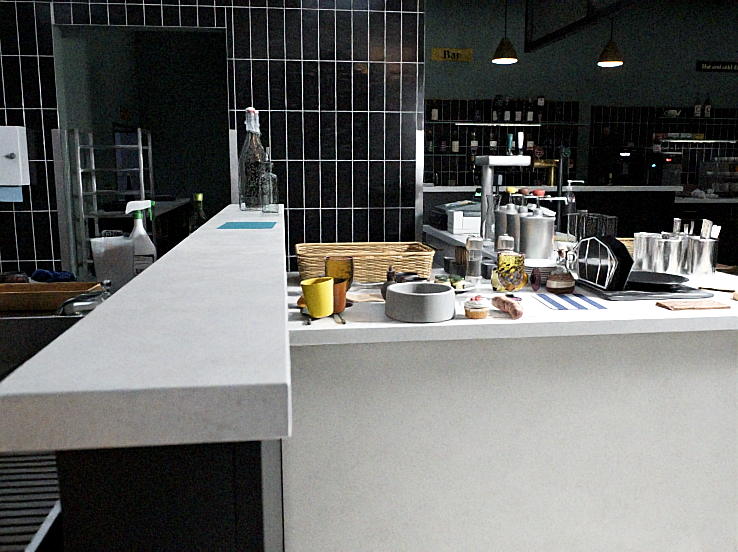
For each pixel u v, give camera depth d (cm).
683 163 823.6
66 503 45.4
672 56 799.3
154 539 46.7
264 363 48.4
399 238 429.6
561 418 173.6
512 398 170.8
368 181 420.7
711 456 181.9
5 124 386.2
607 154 766.5
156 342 54.0
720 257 778.6
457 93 771.9
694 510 184.1
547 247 257.2
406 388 166.4
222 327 59.0
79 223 507.5
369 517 170.9
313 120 409.7
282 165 411.7
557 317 170.4
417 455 169.8
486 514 175.4
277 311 65.4
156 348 52.2
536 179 801.4
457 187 561.6
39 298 175.5
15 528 71.1
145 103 727.5
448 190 561.0
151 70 722.7
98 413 42.6
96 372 46.1
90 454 45.0
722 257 778.9
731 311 177.4
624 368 173.7
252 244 119.7
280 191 414.2
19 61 381.6
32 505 75.9
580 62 785.3
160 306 67.6
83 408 42.4
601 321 168.2
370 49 407.2
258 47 398.2
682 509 183.5
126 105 669.9
